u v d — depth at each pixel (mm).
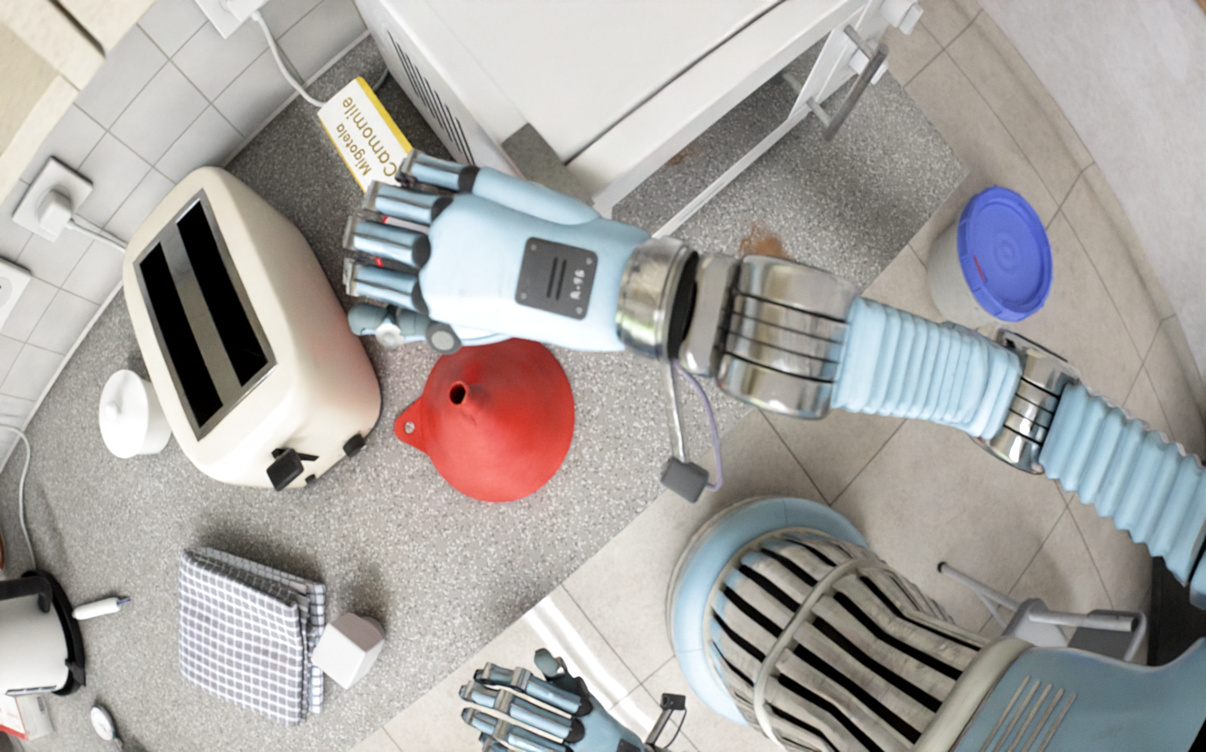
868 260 681
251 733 595
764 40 431
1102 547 1435
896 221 688
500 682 513
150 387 620
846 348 333
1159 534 286
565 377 657
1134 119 1293
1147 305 1558
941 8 1723
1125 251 1589
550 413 621
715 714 1403
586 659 1431
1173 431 1485
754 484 1495
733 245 684
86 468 646
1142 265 1544
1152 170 1318
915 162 701
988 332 1548
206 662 545
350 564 632
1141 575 1409
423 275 352
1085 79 1408
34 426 654
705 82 424
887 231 686
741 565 1212
